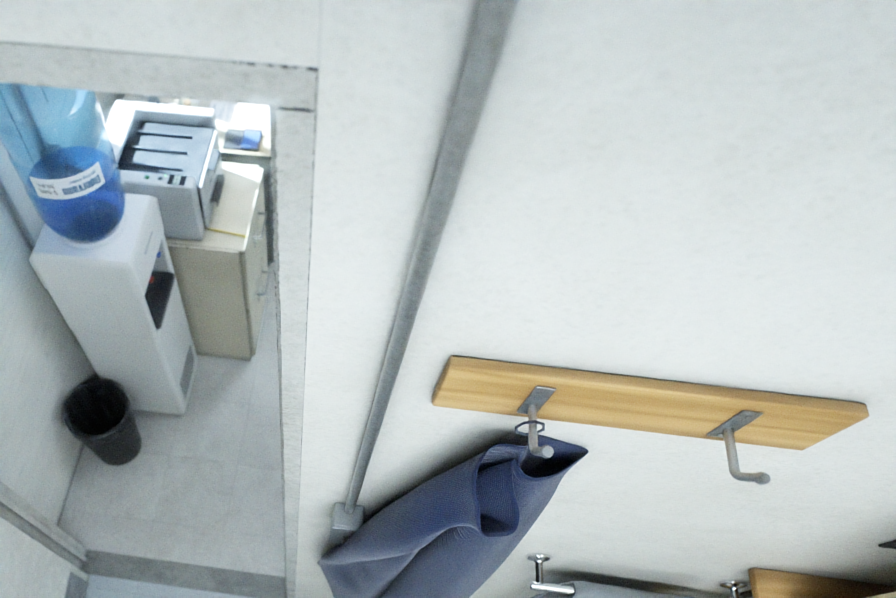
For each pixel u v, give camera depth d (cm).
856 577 109.3
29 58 39.5
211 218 216.1
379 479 99.0
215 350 269.8
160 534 239.0
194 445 255.6
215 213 217.1
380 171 43.7
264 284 273.4
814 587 110.2
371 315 59.3
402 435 82.8
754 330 53.4
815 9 30.8
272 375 270.2
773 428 64.3
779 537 97.1
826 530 91.7
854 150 37.2
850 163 38.0
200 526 240.3
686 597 121.6
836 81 33.7
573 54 34.4
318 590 195.6
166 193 192.4
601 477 86.0
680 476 82.1
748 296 49.7
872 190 39.5
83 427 236.8
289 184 45.9
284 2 34.1
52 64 39.7
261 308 273.5
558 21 33.0
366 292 56.2
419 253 48.1
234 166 227.3
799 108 35.4
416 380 69.2
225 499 245.1
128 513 242.9
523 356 61.9
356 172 44.1
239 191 221.7
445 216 44.3
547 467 81.7
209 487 247.4
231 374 270.6
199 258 214.4
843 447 69.2
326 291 56.9
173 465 251.7
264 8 34.6
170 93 40.4
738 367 58.5
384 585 137.7
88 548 236.8
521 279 51.7
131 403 230.9
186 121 206.8
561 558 124.8
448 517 78.8
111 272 175.6
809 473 76.0
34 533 190.2
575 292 52.2
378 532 94.3
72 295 189.1
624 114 37.2
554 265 49.7
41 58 39.4
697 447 74.1
